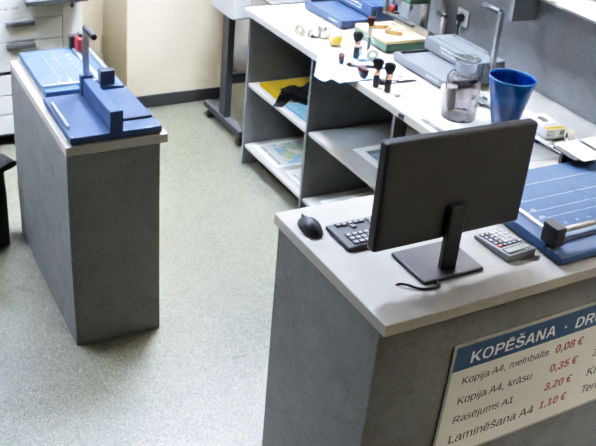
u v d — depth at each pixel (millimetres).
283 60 4793
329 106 4244
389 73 3586
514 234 2581
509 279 2363
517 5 3639
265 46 4697
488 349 2414
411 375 2309
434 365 2336
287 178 4608
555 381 2673
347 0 4534
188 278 3945
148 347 3494
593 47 3468
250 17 4507
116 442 3016
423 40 4132
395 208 2189
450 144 2176
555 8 3614
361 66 3850
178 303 3772
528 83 3274
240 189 4718
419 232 2271
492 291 2305
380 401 2298
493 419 2602
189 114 5532
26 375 3273
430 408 2423
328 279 2351
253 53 4683
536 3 3685
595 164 2983
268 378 2831
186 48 5523
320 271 2385
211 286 3906
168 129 5311
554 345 2572
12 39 4654
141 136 3166
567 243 2503
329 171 4435
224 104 5241
